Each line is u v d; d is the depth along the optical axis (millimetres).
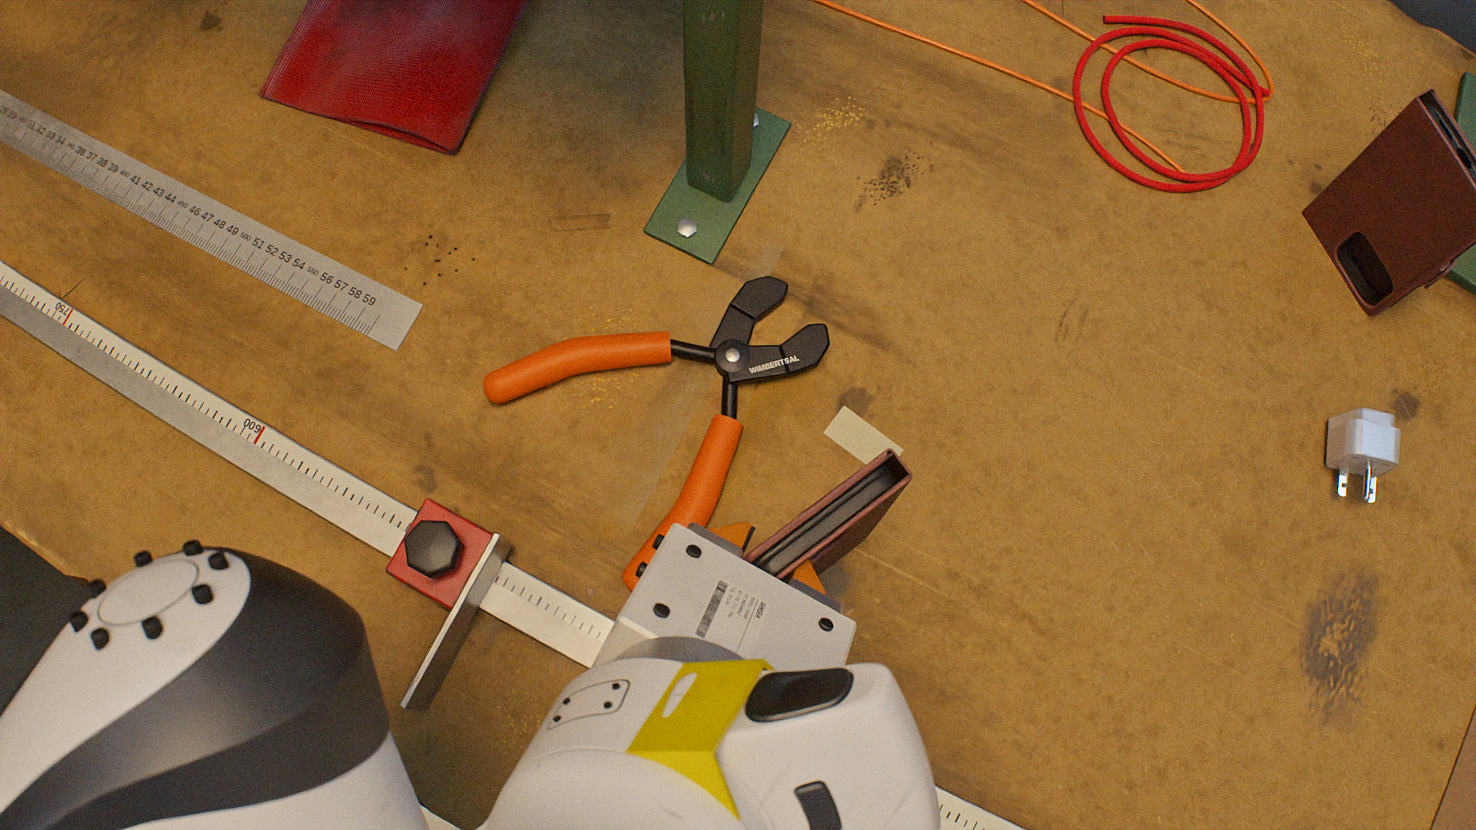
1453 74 752
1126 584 657
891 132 727
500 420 677
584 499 666
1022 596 655
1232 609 653
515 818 342
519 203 712
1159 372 689
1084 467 674
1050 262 706
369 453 671
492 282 699
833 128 727
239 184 714
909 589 655
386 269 700
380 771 321
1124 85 739
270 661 291
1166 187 715
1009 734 635
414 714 634
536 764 357
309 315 692
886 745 355
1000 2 754
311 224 708
